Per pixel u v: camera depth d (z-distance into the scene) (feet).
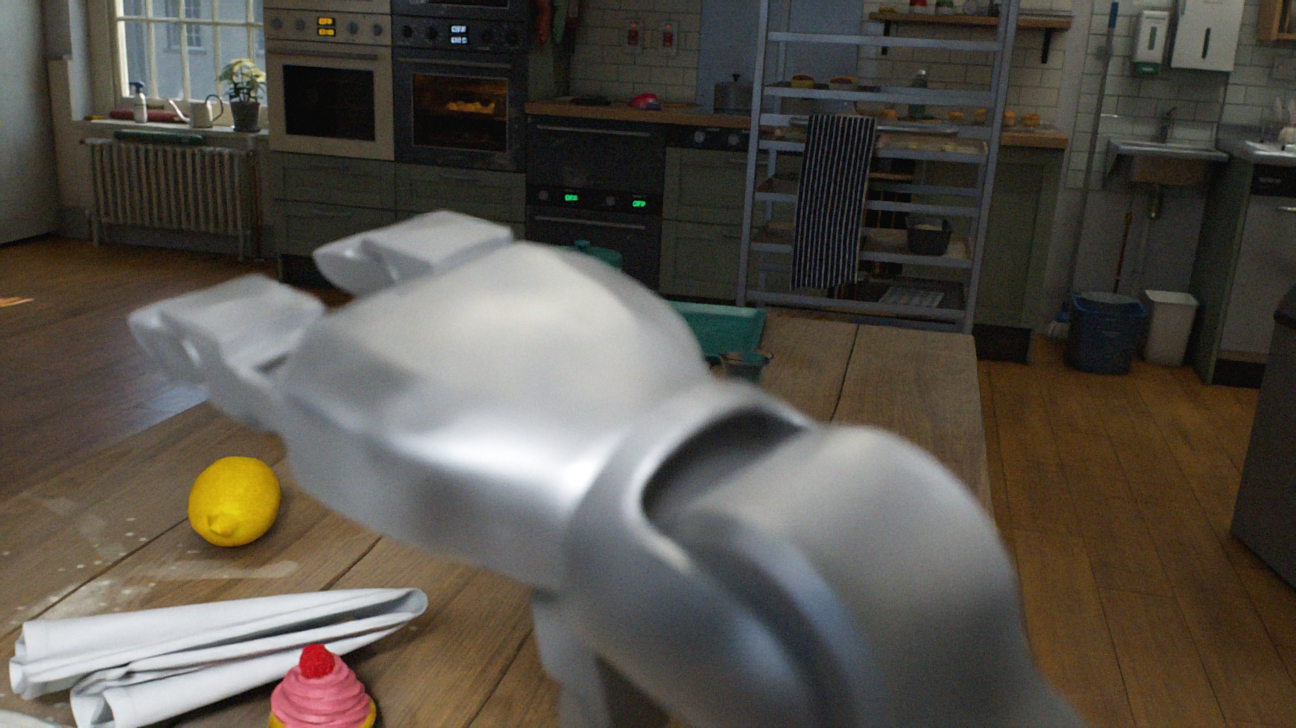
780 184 10.544
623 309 0.834
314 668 2.314
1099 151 16.258
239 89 18.701
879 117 16.431
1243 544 10.240
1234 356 14.960
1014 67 16.190
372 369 0.776
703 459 0.773
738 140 15.453
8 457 10.768
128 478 3.753
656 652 0.650
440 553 0.777
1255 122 15.679
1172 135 15.977
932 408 4.860
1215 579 9.540
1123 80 15.922
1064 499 11.040
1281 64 15.342
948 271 15.345
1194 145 15.938
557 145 16.057
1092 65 15.956
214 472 3.248
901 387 5.127
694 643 0.625
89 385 12.845
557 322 0.818
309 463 0.808
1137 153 15.202
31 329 14.842
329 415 0.765
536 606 0.866
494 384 0.752
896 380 5.227
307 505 3.616
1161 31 15.349
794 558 0.593
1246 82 15.563
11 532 3.339
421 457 0.729
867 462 0.653
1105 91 16.016
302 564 3.236
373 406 0.755
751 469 0.680
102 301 16.345
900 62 16.514
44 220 20.146
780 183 10.539
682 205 15.891
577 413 0.732
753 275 15.969
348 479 0.780
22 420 11.707
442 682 2.701
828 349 5.682
